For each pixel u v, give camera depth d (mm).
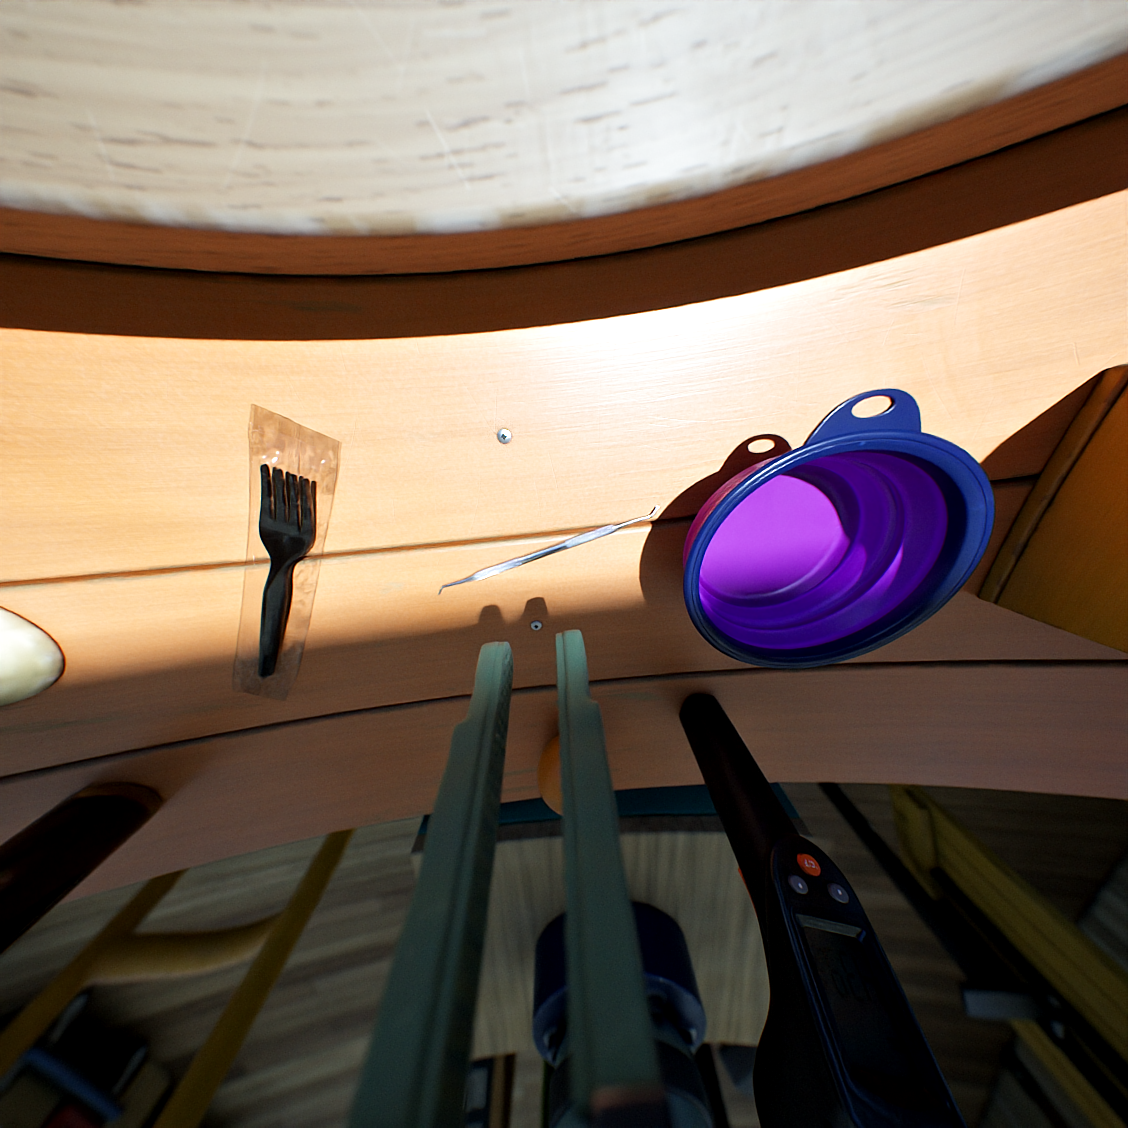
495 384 177
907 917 2229
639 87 107
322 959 2239
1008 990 998
